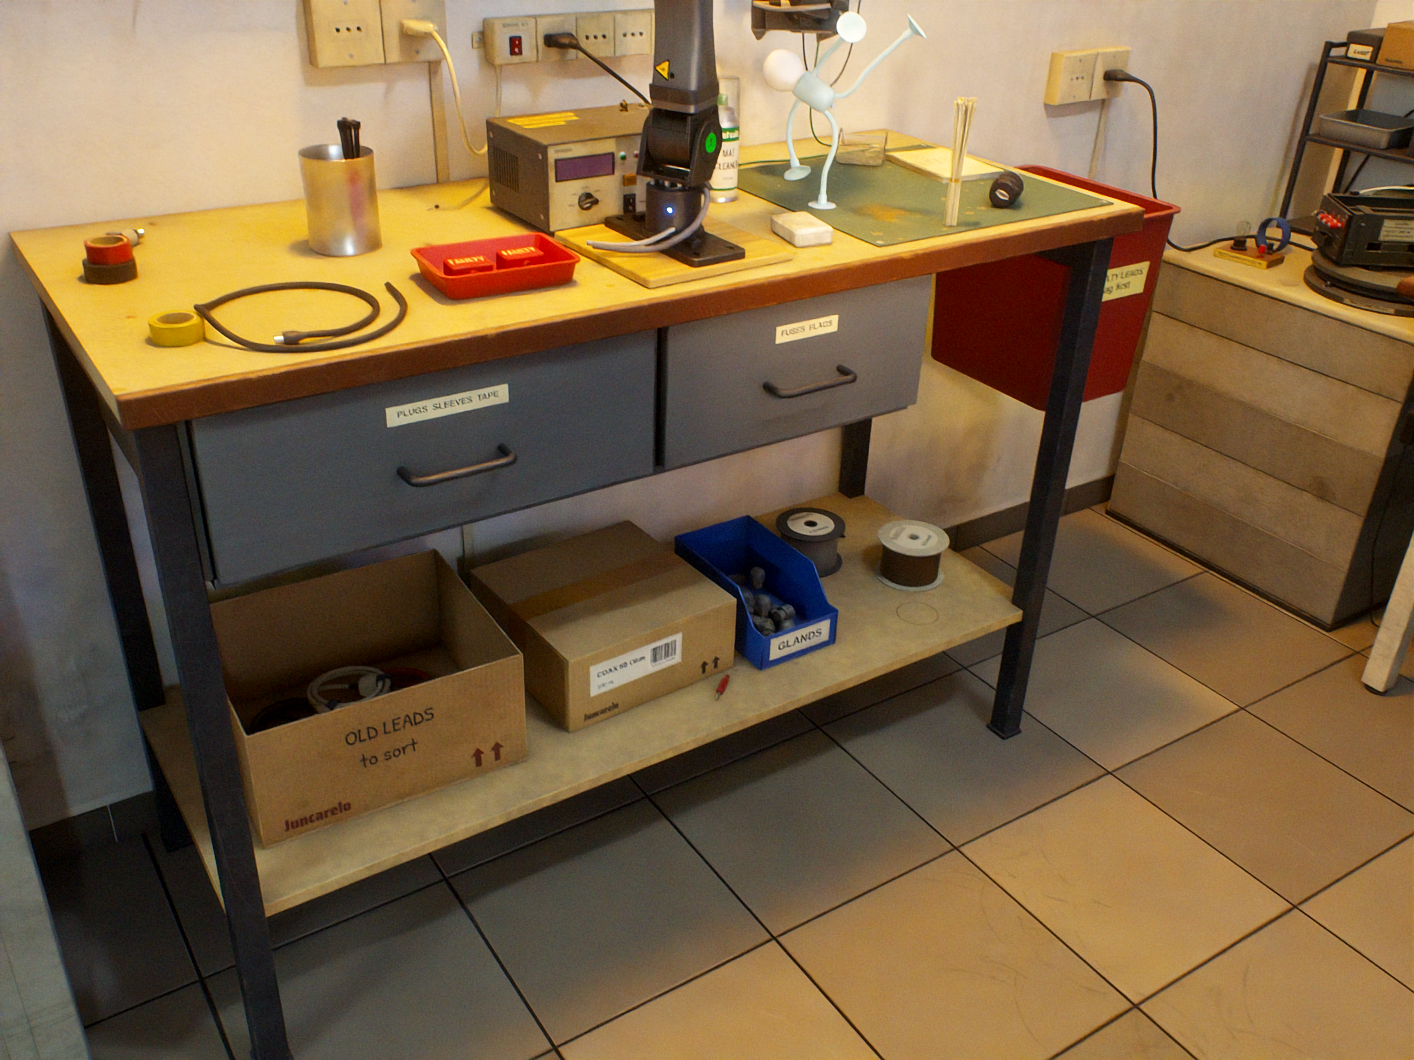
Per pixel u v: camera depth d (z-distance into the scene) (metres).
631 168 1.560
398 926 1.776
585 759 1.703
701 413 1.477
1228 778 2.108
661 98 1.417
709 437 1.499
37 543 1.653
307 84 1.592
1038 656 2.392
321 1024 1.634
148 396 1.108
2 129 1.438
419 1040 1.617
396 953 1.735
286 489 1.233
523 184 1.548
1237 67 2.543
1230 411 2.555
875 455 2.451
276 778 1.504
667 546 2.197
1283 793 2.081
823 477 2.398
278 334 1.206
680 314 1.380
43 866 1.850
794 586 2.008
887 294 1.558
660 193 1.448
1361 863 1.950
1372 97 2.750
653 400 1.431
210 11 1.500
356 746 1.543
